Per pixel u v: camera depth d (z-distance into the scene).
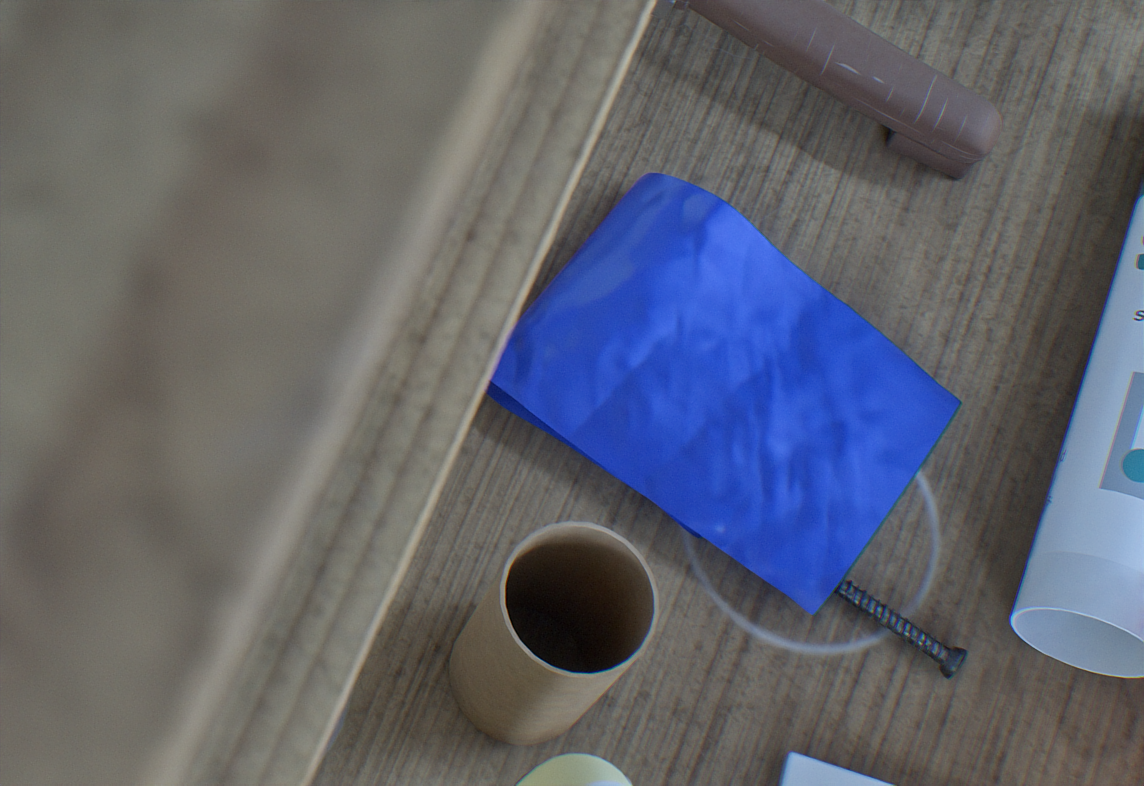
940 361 0.856
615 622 0.763
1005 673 0.808
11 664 0.114
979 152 0.857
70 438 0.119
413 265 0.124
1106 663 0.805
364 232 0.124
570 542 0.742
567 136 0.426
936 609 0.817
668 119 0.895
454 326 0.410
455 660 0.793
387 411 0.403
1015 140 0.895
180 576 0.116
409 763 0.791
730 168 0.887
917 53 0.910
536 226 0.418
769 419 0.815
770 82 0.903
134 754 0.112
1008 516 0.832
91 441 0.119
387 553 0.393
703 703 0.802
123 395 0.120
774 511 0.804
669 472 0.815
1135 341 0.817
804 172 0.887
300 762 0.378
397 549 0.393
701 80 0.902
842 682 0.806
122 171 0.125
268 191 0.125
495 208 0.419
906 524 0.830
